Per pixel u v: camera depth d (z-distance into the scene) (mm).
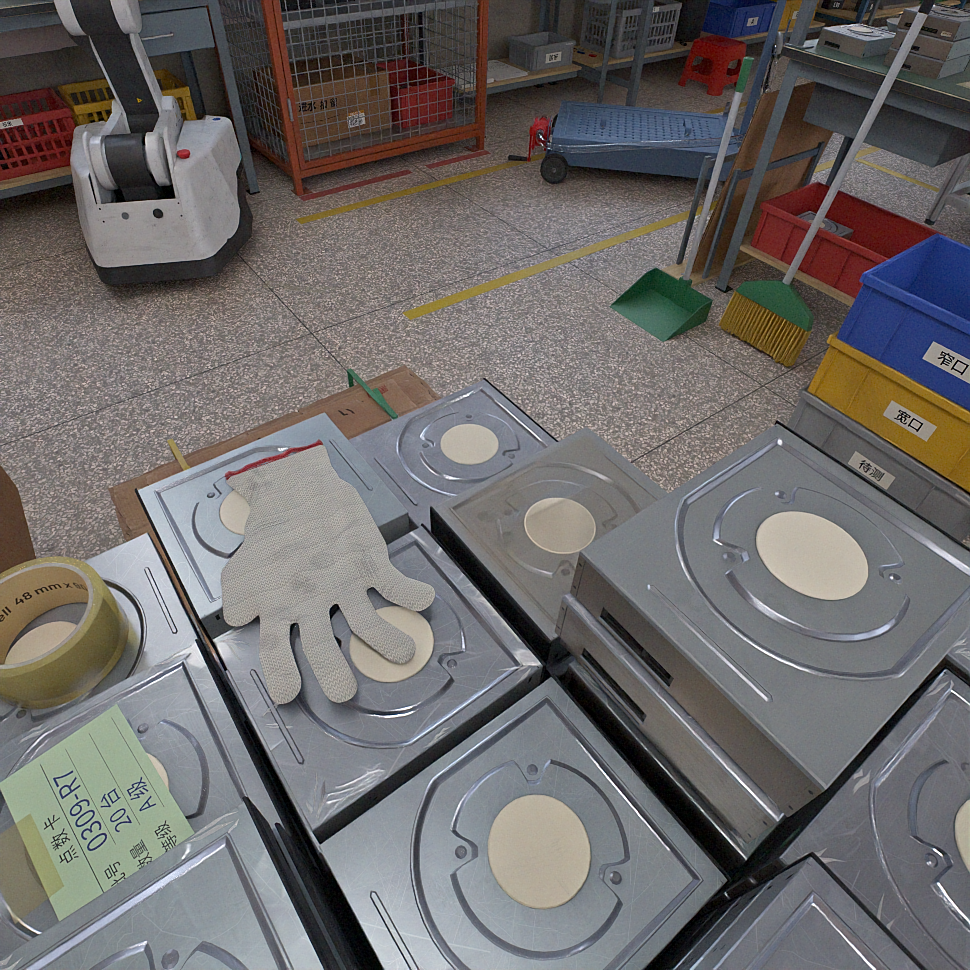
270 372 1894
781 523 338
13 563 1236
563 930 317
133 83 2034
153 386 1837
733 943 250
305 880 293
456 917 322
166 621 477
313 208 2643
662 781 383
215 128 2218
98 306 2113
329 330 2048
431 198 2735
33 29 2434
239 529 484
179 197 2011
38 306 2106
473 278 2290
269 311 2114
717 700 284
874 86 1621
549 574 465
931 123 1632
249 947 243
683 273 2328
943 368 1335
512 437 623
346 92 2746
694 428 1774
